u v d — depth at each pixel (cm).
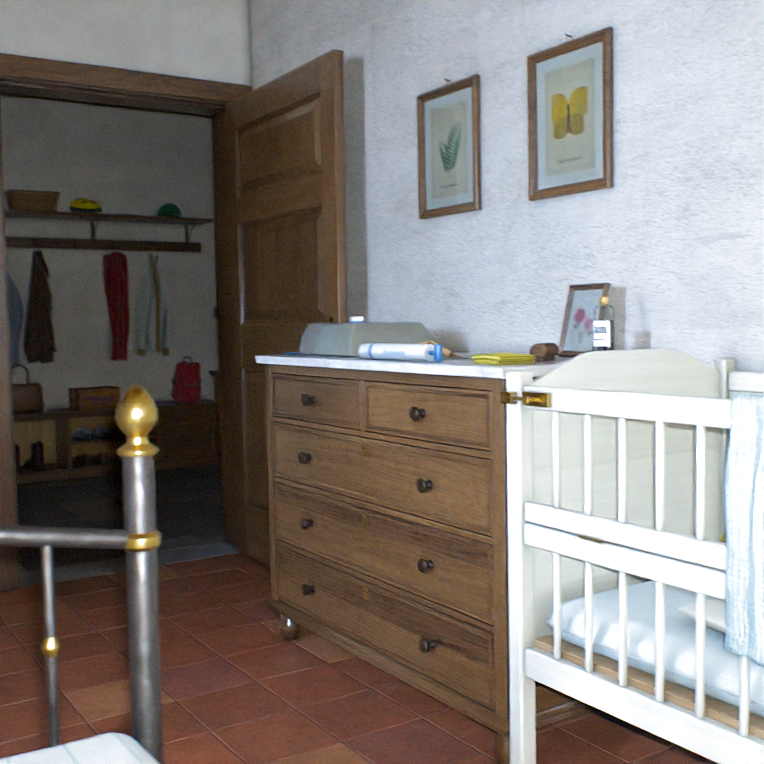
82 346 701.4
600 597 193.5
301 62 395.1
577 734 243.3
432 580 242.4
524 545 191.1
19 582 389.8
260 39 425.4
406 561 252.0
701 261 232.8
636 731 244.5
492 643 223.3
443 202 317.7
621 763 227.2
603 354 202.6
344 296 351.1
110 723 255.2
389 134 343.4
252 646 313.8
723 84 225.0
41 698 273.2
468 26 303.0
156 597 121.6
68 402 697.6
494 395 217.9
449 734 245.2
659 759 229.0
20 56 379.7
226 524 462.7
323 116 352.7
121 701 270.0
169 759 233.5
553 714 226.6
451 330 318.4
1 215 378.4
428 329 329.3
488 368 215.8
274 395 312.2
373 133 352.2
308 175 366.2
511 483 191.7
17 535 112.1
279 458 311.5
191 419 712.0
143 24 407.8
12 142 668.6
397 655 257.6
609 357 203.6
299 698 269.8
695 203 233.4
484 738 242.0
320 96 353.9
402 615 254.9
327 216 353.8
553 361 236.0
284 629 317.7
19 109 670.2
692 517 220.8
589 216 263.2
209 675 288.7
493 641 223.0
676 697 163.1
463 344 313.3
